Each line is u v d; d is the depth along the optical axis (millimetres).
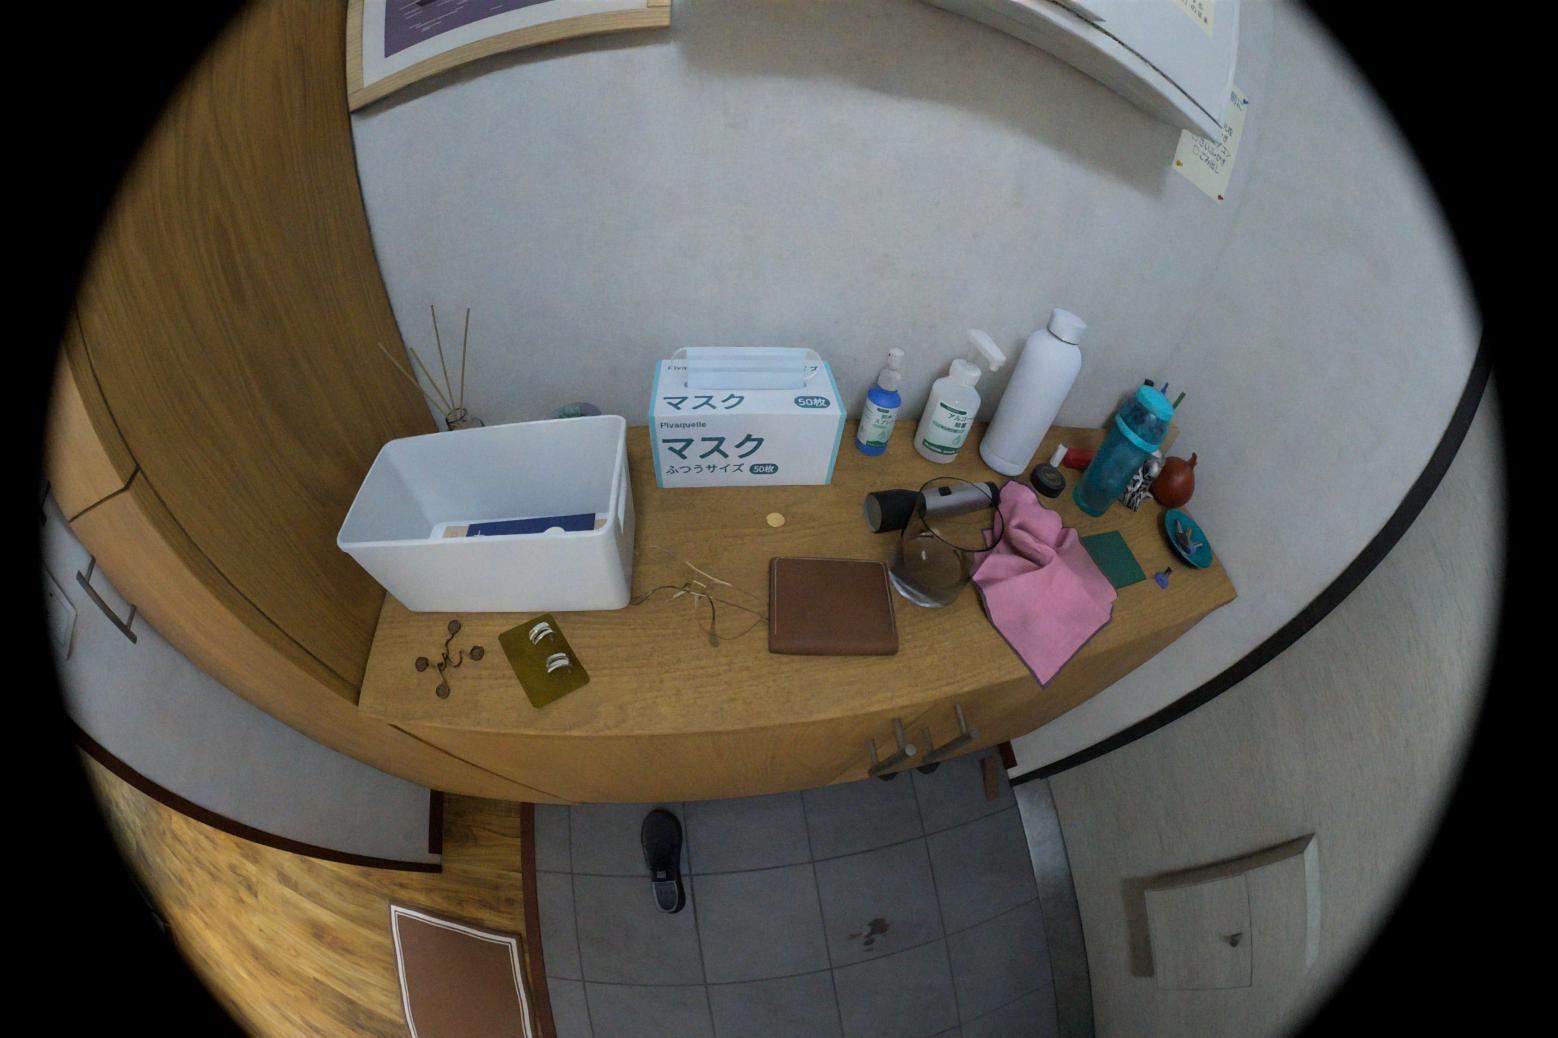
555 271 386
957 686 363
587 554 310
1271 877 234
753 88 281
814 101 295
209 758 200
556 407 514
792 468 480
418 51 155
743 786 707
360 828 511
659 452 443
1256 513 416
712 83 272
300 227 177
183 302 76
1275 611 371
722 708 339
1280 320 316
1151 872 570
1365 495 210
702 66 258
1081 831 845
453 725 294
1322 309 232
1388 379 142
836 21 231
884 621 381
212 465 134
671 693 343
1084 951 657
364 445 332
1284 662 395
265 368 181
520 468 390
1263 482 399
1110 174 333
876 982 686
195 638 171
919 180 361
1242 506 443
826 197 372
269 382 189
